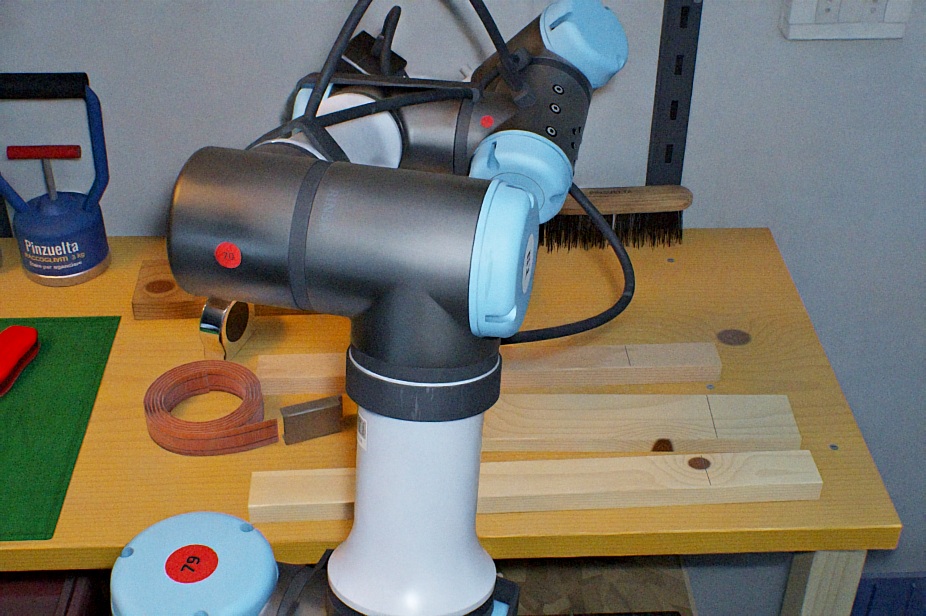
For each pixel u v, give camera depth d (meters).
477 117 0.770
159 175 1.319
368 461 0.620
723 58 1.271
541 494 0.988
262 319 1.208
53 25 1.218
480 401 0.602
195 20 1.222
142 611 0.651
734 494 1.003
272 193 0.581
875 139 1.332
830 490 1.023
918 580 1.590
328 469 1.007
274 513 0.979
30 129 1.282
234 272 0.589
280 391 1.112
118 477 1.026
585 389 1.126
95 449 1.053
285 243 0.577
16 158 1.205
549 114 0.770
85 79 1.168
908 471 1.621
